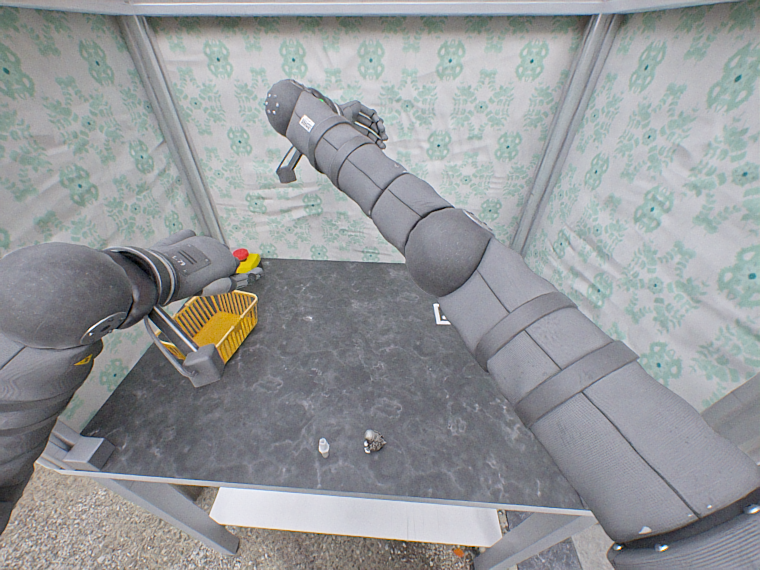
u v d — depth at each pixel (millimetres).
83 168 499
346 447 495
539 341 205
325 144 360
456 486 452
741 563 126
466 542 855
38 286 175
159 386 582
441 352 645
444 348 654
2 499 301
